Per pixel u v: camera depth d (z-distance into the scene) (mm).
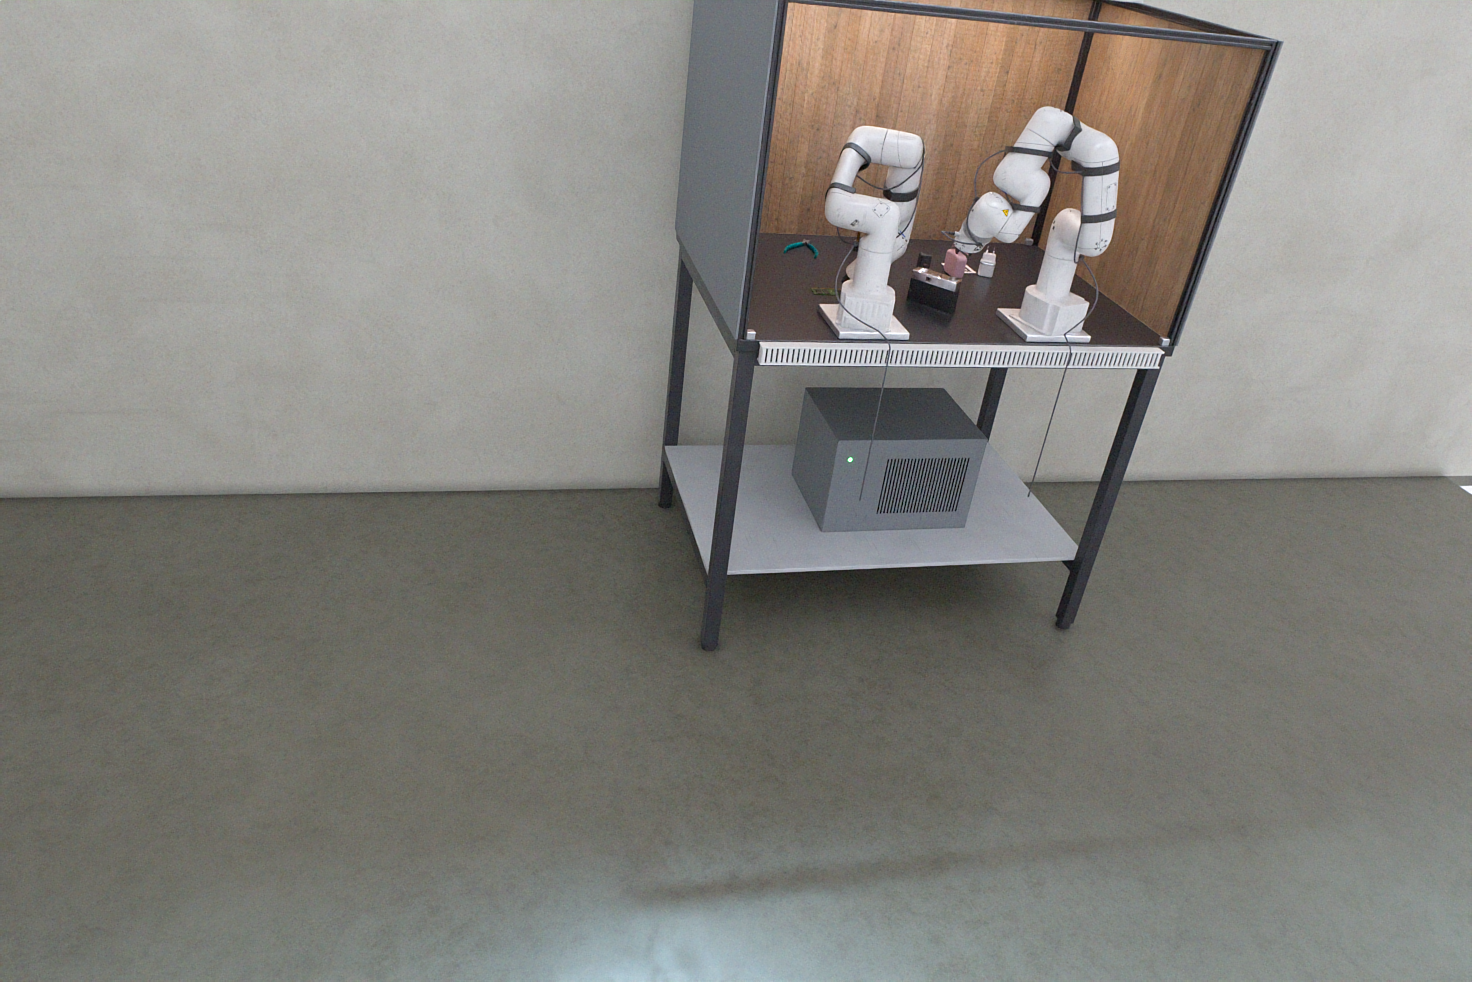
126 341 2913
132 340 2915
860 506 2961
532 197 2948
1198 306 3624
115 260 2799
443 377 3167
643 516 3373
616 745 2507
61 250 2757
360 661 2652
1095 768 2627
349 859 2151
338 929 2015
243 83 2648
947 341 2504
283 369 3049
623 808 2346
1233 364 3787
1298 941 2248
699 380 3358
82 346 2895
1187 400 3828
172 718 2420
